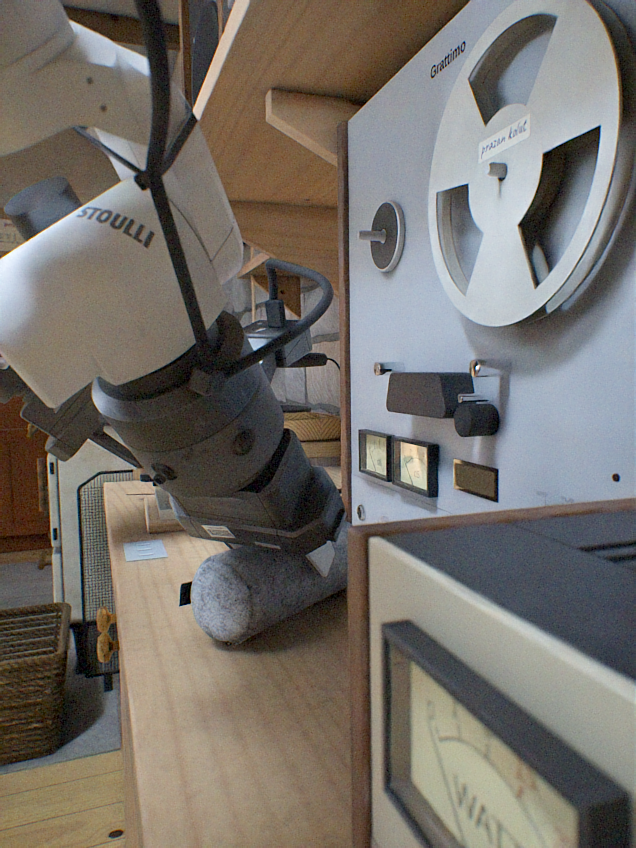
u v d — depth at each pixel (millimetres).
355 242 647
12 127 227
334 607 511
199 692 381
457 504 486
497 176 383
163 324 303
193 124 266
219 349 332
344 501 691
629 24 319
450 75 471
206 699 373
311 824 271
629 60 308
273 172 938
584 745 114
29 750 1600
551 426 383
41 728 1602
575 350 361
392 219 553
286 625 477
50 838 1350
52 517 1976
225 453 348
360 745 209
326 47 577
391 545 191
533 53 385
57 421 636
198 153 276
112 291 282
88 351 285
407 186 539
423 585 167
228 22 573
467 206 457
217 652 434
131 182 298
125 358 298
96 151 3776
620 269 329
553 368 379
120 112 247
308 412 1486
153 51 180
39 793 1491
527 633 128
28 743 1600
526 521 218
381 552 191
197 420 327
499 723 124
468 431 427
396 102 552
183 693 380
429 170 504
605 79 308
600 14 324
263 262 1441
